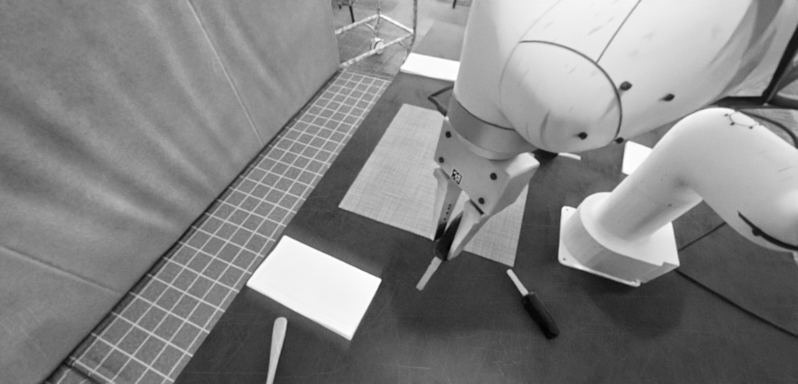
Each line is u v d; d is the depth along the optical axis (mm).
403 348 438
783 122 1831
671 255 440
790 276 496
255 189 1003
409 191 609
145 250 783
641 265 445
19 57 483
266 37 937
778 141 284
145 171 716
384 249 533
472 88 183
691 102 126
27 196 540
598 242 454
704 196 322
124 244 725
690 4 99
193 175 844
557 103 124
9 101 487
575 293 483
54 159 557
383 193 607
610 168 642
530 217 570
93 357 705
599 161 655
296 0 1007
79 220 623
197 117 802
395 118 747
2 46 464
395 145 690
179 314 765
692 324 453
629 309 467
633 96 117
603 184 616
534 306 445
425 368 422
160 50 668
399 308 472
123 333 737
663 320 457
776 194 266
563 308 469
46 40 505
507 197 238
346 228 560
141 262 785
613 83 114
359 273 504
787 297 476
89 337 731
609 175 630
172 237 850
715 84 120
